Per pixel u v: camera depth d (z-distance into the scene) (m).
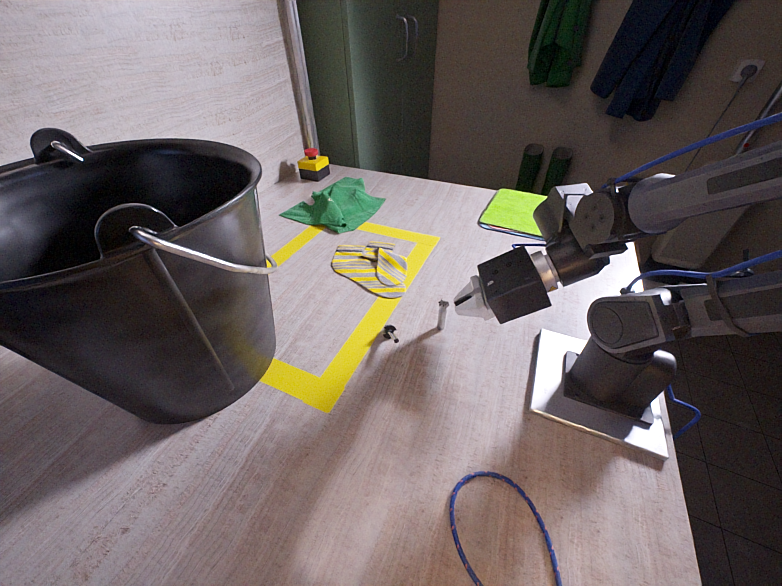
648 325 0.295
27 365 0.476
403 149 1.528
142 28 0.574
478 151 1.757
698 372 1.316
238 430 0.398
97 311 0.244
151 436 0.394
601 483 0.348
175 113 0.661
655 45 1.129
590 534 0.315
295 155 1.014
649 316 0.293
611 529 0.317
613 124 1.437
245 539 0.315
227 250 0.302
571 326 0.520
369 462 0.367
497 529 0.319
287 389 0.440
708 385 1.271
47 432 0.399
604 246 0.375
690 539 0.311
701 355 1.380
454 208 0.833
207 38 0.680
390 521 0.325
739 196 0.231
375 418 0.407
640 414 0.391
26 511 0.336
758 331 0.238
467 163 1.822
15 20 0.443
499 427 0.396
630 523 0.321
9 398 0.436
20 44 0.453
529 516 0.326
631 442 0.371
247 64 0.780
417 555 0.304
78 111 0.526
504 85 1.525
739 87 1.171
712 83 1.234
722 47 1.170
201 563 0.302
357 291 0.592
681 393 1.246
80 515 0.332
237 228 0.307
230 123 0.780
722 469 1.040
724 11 1.090
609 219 0.328
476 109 1.638
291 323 0.533
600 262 0.394
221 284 0.311
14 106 0.463
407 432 0.393
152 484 0.353
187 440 0.389
